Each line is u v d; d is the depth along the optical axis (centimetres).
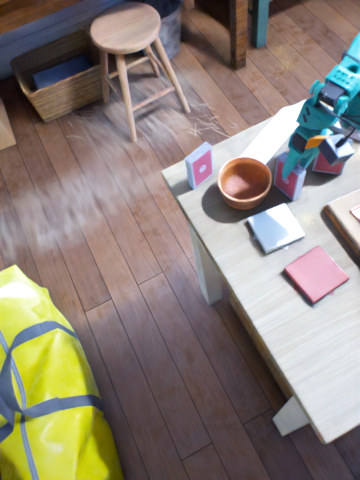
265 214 83.9
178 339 154.4
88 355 155.5
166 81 217.8
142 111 210.0
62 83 198.4
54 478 107.9
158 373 149.6
